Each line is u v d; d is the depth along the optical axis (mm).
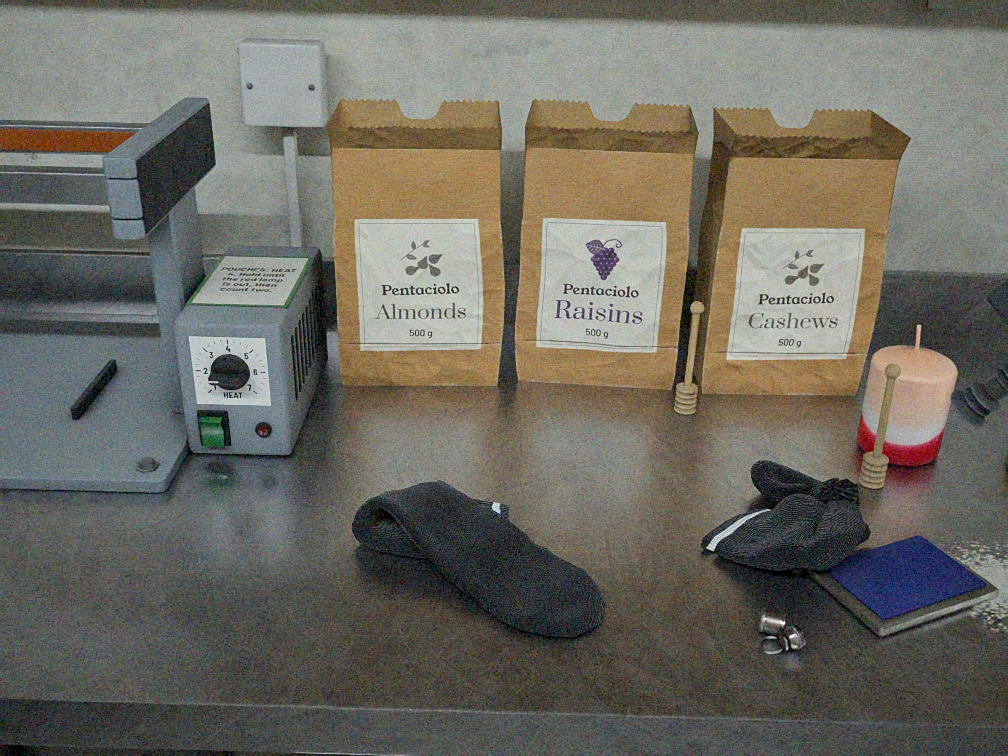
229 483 869
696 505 853
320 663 681
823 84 1064
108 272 1151
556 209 965
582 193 956
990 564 790
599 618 719
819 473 901
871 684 673
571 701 655
